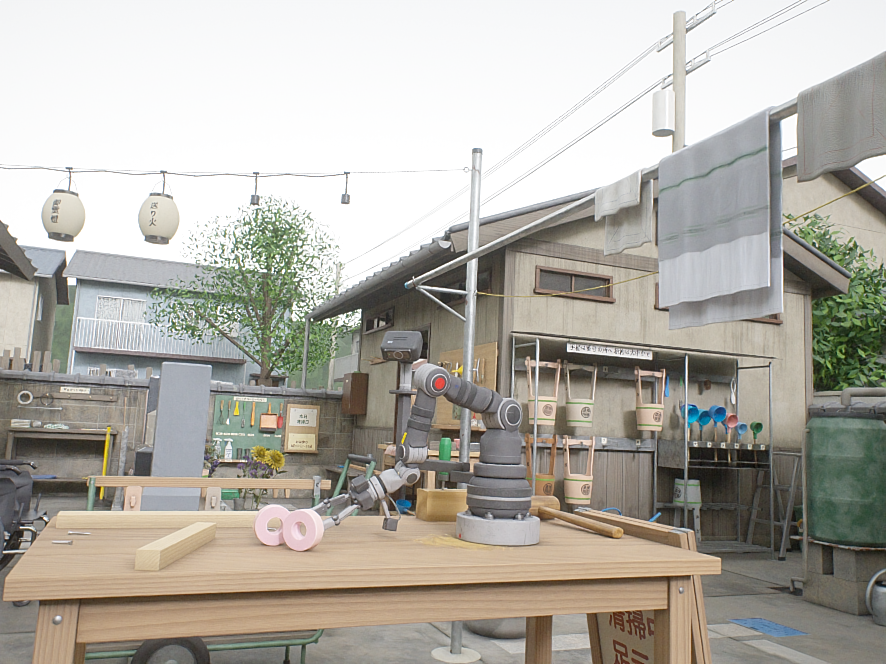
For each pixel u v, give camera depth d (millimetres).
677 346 6605
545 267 6148
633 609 1371
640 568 1335
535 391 5514
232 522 1497
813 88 1360
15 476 4103
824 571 4583
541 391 6026
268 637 2662
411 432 1417
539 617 1838
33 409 8305
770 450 6332
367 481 1418
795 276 7246
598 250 6371
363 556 1238
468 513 1491
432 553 1300
